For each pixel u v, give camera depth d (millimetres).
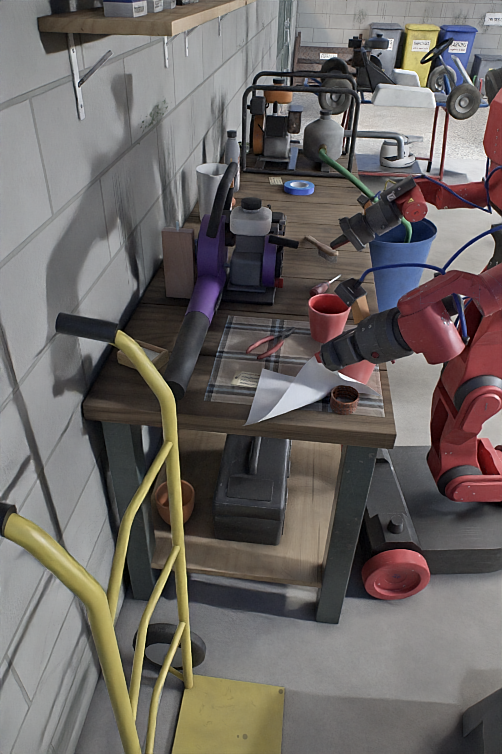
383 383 1279
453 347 881
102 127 1188
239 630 1623
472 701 1478
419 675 1530
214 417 1172
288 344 1403
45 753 1177
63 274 1058
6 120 816
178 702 1461
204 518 1708
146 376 846
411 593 1688
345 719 1436
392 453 1991
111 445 1296
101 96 1167
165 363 1326
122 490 1390
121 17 901
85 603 597
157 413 1184
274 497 1548
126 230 1408
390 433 1142
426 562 1700
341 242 1636
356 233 1600
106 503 1440
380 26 8406
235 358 1348
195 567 1568
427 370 2703
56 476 1108
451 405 1606
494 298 843
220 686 1488
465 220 4355
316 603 1659
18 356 913
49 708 1178
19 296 899
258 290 1595
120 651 1566
